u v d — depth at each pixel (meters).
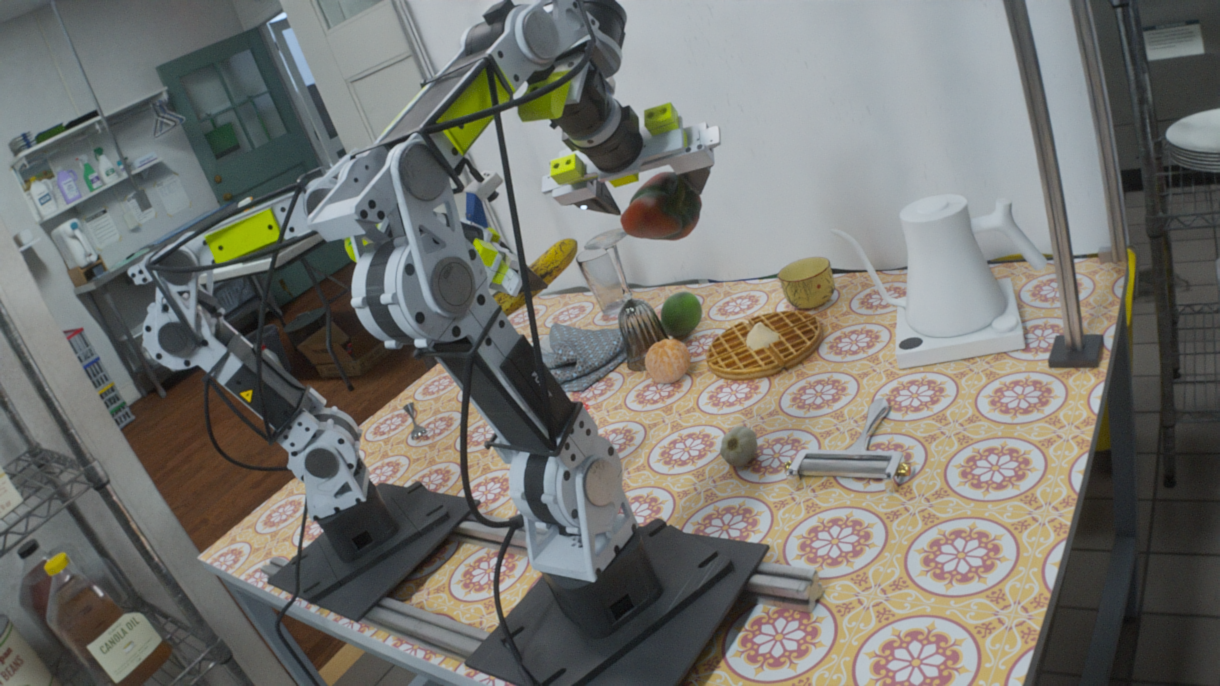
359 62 1.981
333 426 0.990
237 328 6.120
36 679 1.254
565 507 0.703
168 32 5.672
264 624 1.329
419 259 0.586
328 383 4.175
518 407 0.646
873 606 0.723
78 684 1.493
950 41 1.101
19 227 4.834
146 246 5.168
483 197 0.973
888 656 0.666
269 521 1.317
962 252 0.999
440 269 0.596
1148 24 2.484
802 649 0.710
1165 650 1.251
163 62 5.651
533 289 1.012
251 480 3.402
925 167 1.231
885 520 0.818
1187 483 1.558
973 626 0.657
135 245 5.502
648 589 0.761
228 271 3.896
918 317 1.051
